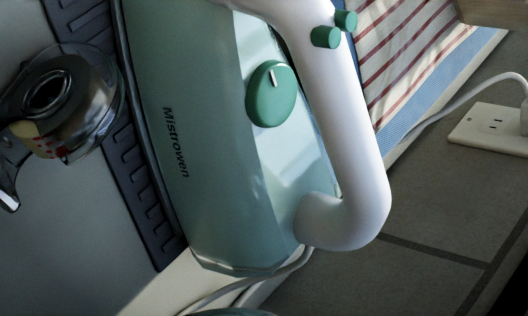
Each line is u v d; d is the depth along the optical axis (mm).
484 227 661
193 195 494
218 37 448
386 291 617
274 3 409
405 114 679
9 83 427
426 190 726
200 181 484
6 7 421
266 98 465
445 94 836
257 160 476
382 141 654
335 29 404
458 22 737
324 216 498
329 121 432
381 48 635
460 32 743
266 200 487
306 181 516
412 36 672
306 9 407
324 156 535
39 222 449
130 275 509
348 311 606
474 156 757
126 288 507
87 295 481
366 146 443
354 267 652
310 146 516
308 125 512
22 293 441
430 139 799
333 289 633
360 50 611
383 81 642
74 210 469
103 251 489
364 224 467
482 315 570
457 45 741
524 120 744
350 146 439
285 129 493
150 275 524
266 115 467
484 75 888
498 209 678
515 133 762
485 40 793
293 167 504
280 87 474
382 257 656
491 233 652
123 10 469
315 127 527
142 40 465
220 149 471
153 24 457
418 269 633
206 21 445
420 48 685
